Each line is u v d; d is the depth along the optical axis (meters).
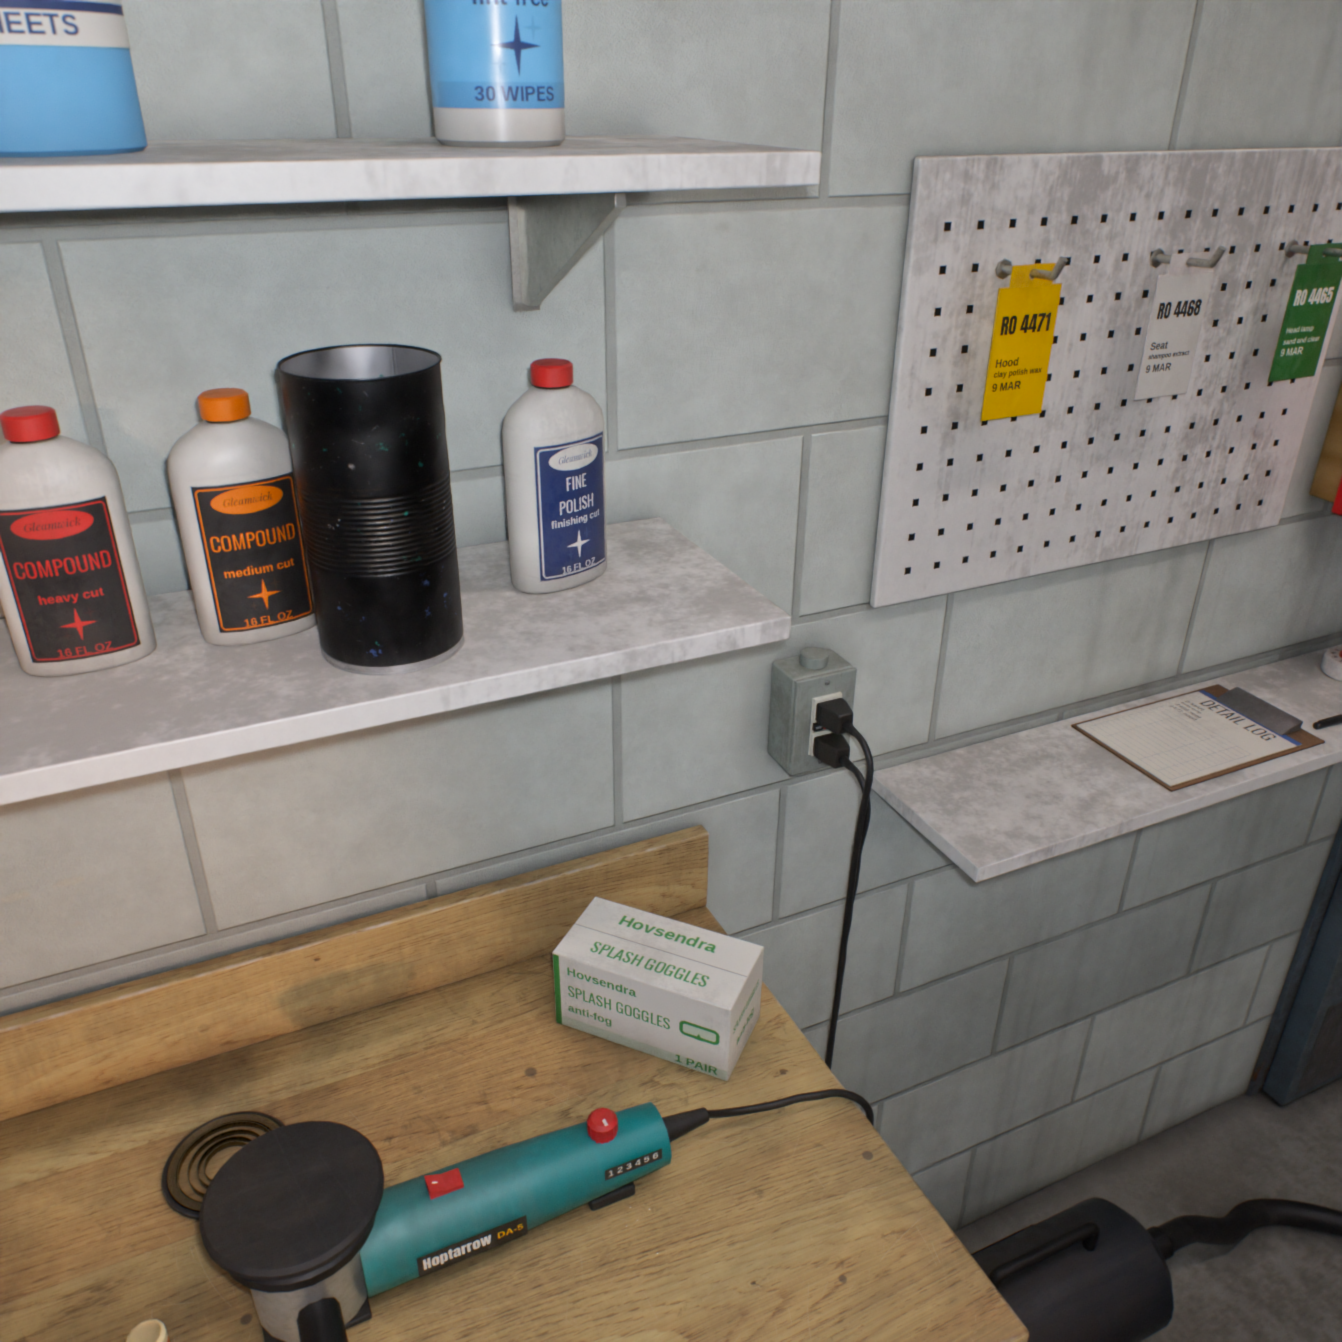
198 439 0.729
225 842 0.994
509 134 0.687
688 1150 0.963
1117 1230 1.635
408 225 0.840
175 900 0.997
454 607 0.772
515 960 1.161
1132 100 1.070
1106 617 1.377
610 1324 0.828
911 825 1.386
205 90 0.749
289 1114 0.993
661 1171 0.944
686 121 0.896
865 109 0.957
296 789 1.001
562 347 0.932
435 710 0.747
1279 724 1.397
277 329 0.832
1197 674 1.507
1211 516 1.362
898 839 1.387
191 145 0.692
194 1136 0.964
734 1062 1.039
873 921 1.435
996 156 1.019
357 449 0.682
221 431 0.731
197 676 0.751
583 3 0.826
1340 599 1.576
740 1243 0.886
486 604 0.858
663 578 0.905
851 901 1.175
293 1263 0.740
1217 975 1.897
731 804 1.239
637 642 0.802
